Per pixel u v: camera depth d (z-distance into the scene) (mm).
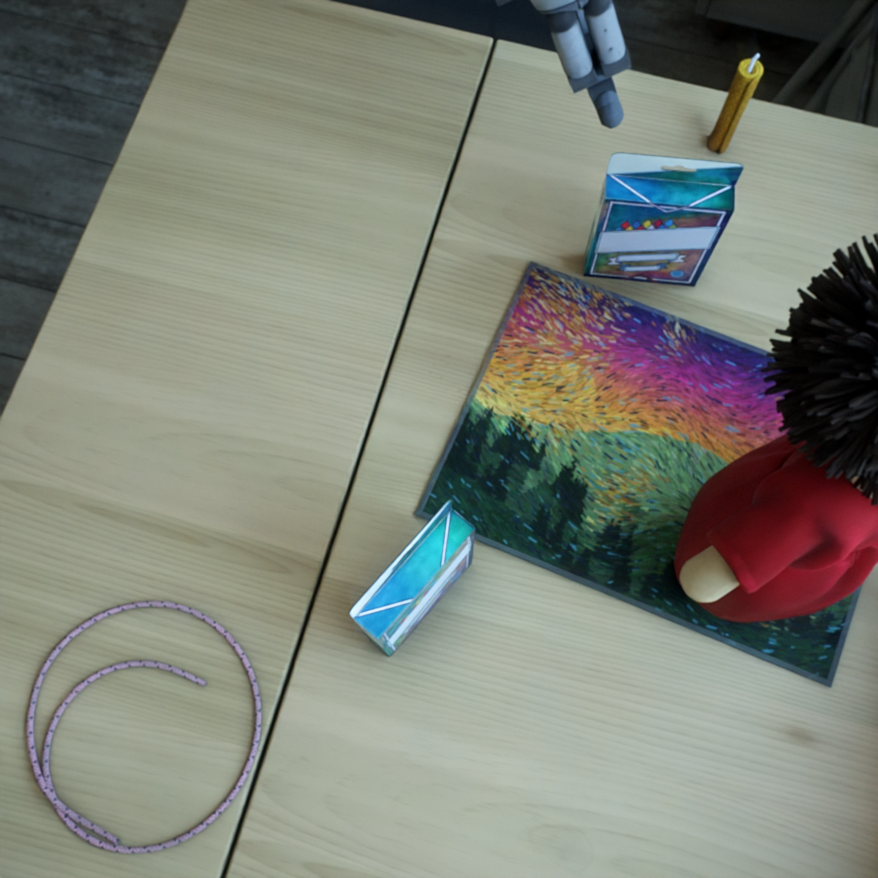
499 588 721
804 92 1739
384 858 664
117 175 825
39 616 712
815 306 459
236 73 857
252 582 721
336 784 678
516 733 690
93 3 1782
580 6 582
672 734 691
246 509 738
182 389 767
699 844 669
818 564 551
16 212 1649
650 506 738
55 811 672
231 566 724
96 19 1771
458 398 766
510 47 868
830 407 446
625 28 1777
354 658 705
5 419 758
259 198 819
